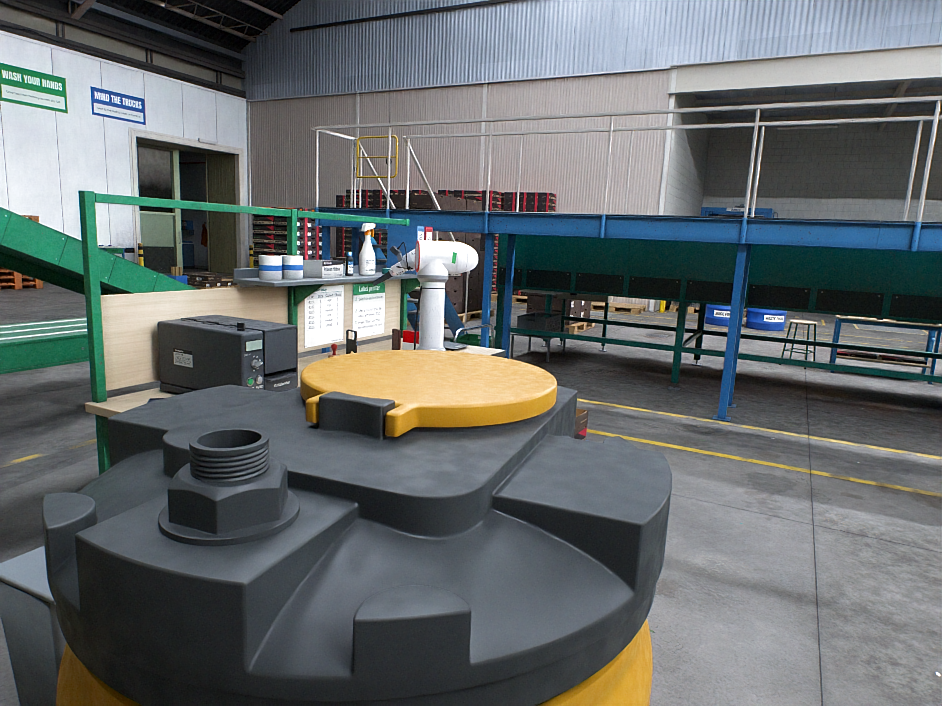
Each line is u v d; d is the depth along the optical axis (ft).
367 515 2.595
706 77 45.335
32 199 48.619
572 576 2.509
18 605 5.872
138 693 2.216
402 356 4.560
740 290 18.112
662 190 47.769
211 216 68.735
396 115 57.694
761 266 20.628
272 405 3.694
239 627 2.010
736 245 20.887
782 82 43.205
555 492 2.817
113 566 2.134
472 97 54.003
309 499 2.623
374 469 2.764
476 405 3.341
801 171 60.970
